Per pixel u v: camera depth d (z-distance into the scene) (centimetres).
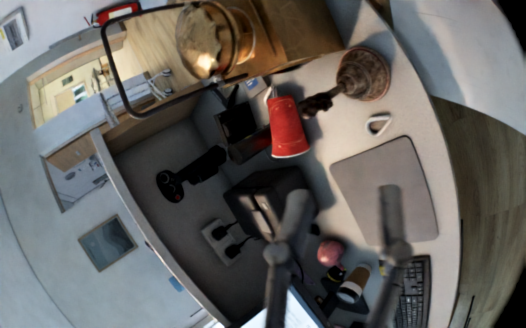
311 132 41.0
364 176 35.3
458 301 66.1
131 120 53.3
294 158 48.4
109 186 234.8
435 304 27.5
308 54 21.0
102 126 273.5
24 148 176.8
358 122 32.0
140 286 217.4
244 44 19.8
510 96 9.1
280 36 18.3
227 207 77.6
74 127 225.2
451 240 22.9
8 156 157.5
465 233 64.1
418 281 30.6
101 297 186.3
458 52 16.3
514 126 9.9
